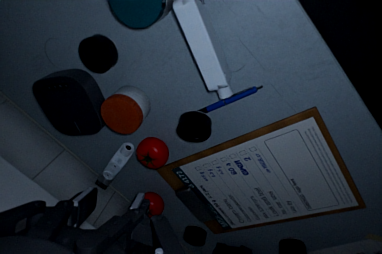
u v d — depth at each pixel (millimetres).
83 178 522
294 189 419
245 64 325
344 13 1000
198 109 385
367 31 1014
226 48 320
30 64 421
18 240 89
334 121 337
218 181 455
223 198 478
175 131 422
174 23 319
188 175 467
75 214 183
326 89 316
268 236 519
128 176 526
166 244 141
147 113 394
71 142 512
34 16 366
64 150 521
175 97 383
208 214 500
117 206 549
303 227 475
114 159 441
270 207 459
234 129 388
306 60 302
